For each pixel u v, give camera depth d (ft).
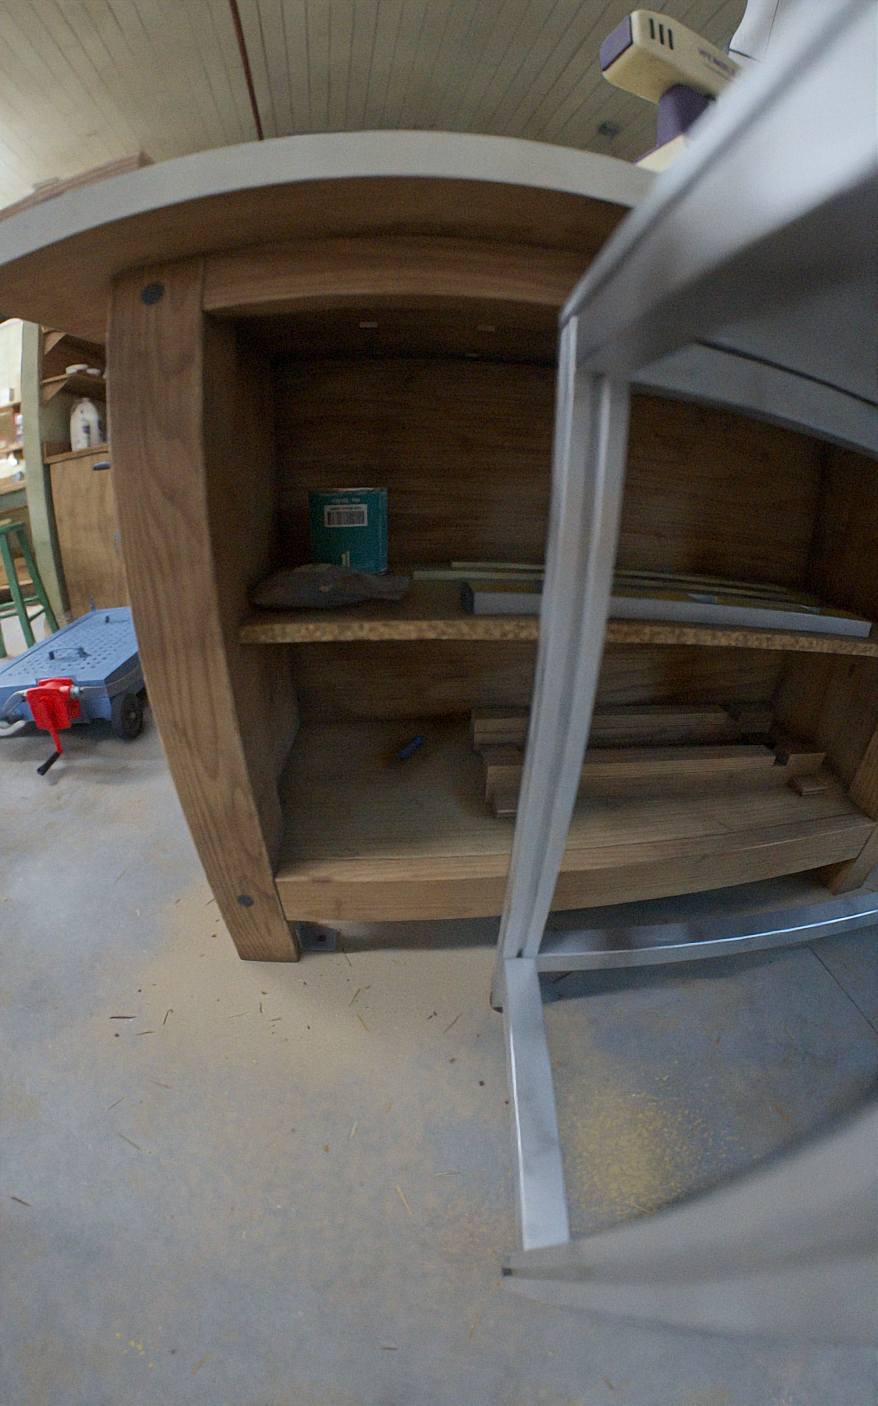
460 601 1.737
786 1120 1.230
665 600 1.608
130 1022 1.631
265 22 2.074
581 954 1.648
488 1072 1.610
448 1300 0.805
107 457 5.472
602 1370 0.533
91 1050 1.459
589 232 0.768
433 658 2.796
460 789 2.364
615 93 3.597
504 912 1.643
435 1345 0.656
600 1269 0.397
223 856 1.701
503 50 2.934
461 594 1.688
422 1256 0.952
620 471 0.900
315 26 2.303
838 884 2.262
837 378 0.700
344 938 2.202
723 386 0.796
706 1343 0.538
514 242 0.870
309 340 1.735
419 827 2.103
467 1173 1.239
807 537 2.554
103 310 0.974
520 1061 1.274
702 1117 1.337
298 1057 1.627
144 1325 0.547
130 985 1.800
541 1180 0.927
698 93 0.512
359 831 2.066
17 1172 0.861
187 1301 0.670
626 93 3.535
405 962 2.094
